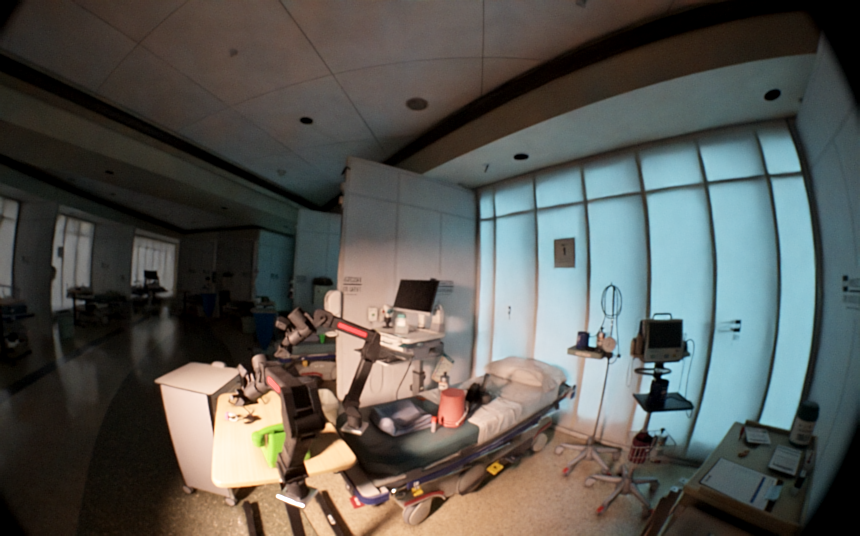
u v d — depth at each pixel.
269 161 3.824
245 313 7.107
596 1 0.957
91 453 0.824
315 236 4.748
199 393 1.105
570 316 2.348
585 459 1.587
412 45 1.688
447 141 2.758
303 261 4.615
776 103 0.510
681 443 1.220
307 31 1.467
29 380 0.917
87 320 3.840
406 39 1.623
